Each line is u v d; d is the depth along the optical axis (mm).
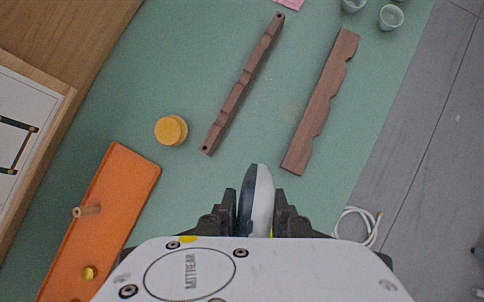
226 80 518
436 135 1250
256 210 145
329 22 516
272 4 527
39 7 352
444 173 1230
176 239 96
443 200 1218
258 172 185
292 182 491
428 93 1272
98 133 526
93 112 532
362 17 512
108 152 507
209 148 462
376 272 73
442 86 1270
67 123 524
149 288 66
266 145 501
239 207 149
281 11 525
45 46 393
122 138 522
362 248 88
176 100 521
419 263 1198
